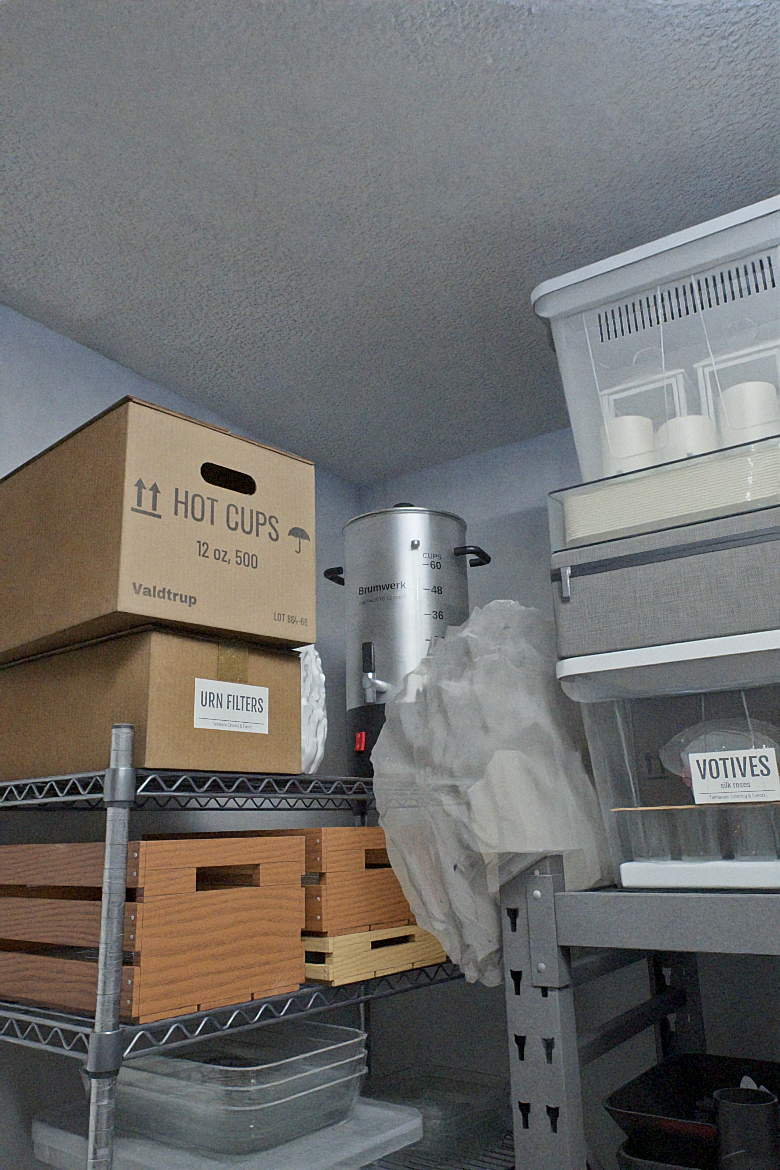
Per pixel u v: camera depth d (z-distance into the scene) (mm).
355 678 1535
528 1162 1083
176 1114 1574
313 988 1144
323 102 1151
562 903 1127
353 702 1531
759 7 1035
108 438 1082
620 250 1465
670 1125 1087
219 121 1176
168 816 1674
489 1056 1895
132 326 1640
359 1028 1784
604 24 1051
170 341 1694
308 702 1308
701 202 1357
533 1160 1080
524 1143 1090
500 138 1219
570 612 1196
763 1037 1618
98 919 1015
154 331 1659
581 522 1235
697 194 1340
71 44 1056
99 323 1628
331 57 1084
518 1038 1151
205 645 1106
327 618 2203
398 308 1609
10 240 1396
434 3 1017
